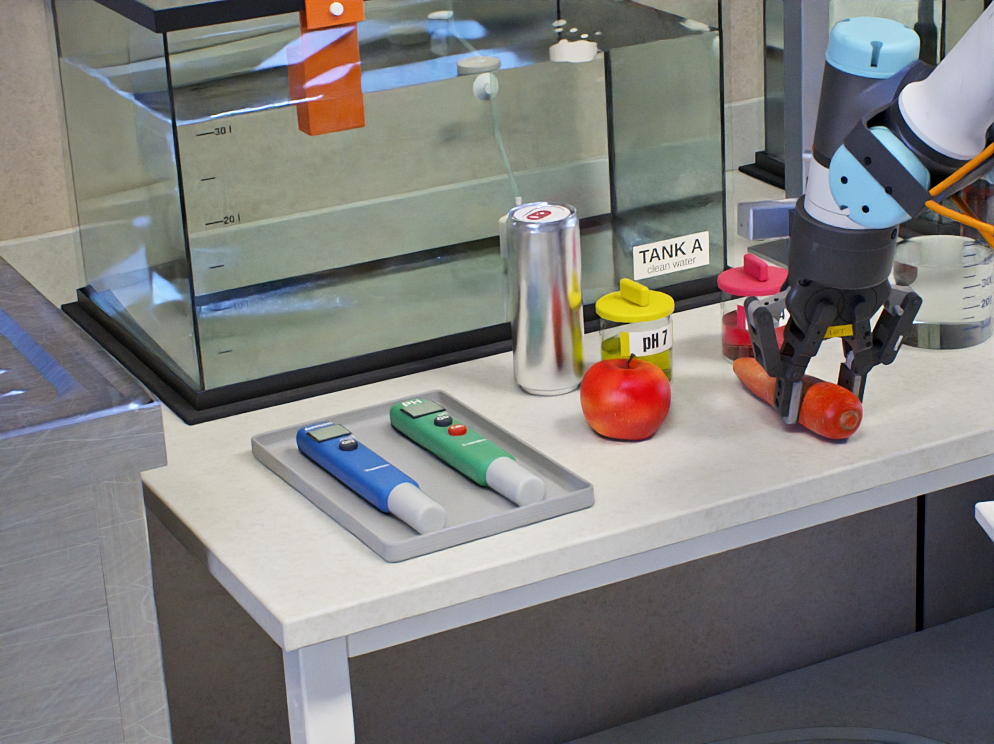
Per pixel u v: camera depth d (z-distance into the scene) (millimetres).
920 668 2600
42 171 2068
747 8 2365
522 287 1809
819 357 1890
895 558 2687
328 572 1564
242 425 1816
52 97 2052
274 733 2362
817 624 2662
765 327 1679
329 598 1528
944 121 1446
